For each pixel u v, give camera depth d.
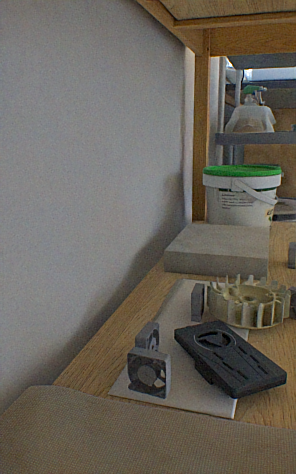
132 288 0.957
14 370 0.518
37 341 0.566
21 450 0.385
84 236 0.690
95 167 0.718
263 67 2.013
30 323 0.547
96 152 0.719
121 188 0.849
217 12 0.860
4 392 0.500
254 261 0.846
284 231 1.253
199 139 1.357
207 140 1.365
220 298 0.642
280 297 0.661
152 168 1.062
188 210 1.572
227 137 1.504
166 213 1.235
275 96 2.641
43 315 0.577
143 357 0.482
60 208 0.606
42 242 0.563
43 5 0.534
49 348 0.599
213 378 0.494
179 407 0.466
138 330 0.647
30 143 0.523
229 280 0.854
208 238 0.993
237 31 1.268
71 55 0.615
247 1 0.784
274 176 1.134
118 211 0.839
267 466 0.368
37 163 0.541
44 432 0.410
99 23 0.703
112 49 0.764
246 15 0.874
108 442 0.403
